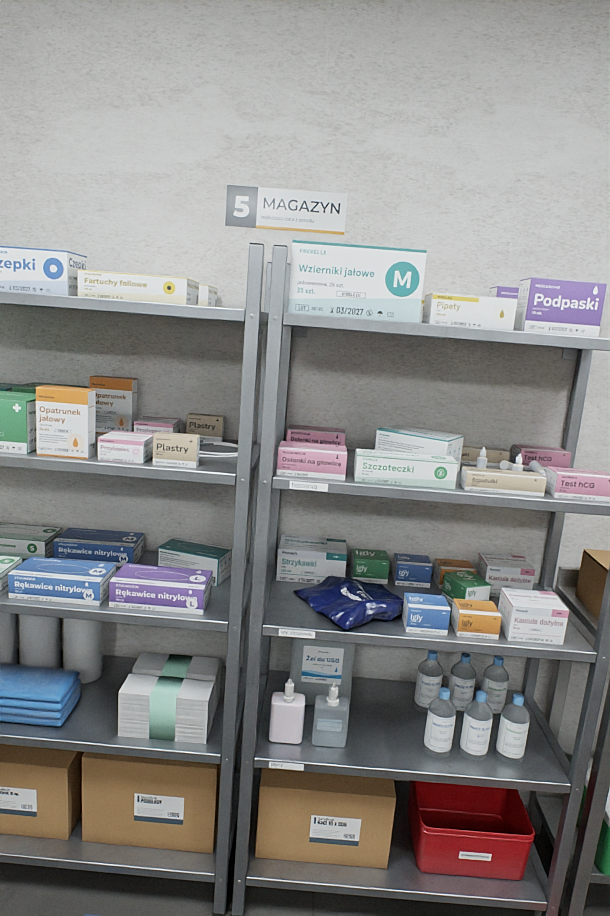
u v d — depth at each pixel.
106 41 1.679
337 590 1.734
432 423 1.871
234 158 1.732
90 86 1.704
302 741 1.708
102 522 1.966
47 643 1.879
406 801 2.033
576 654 1.540
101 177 1.752
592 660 1.542
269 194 1.748
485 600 1.729
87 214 1.774
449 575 1.766
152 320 1.831
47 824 1.769
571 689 2.040
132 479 1.933
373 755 1.674
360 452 1.510
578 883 1.713
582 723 1.588
